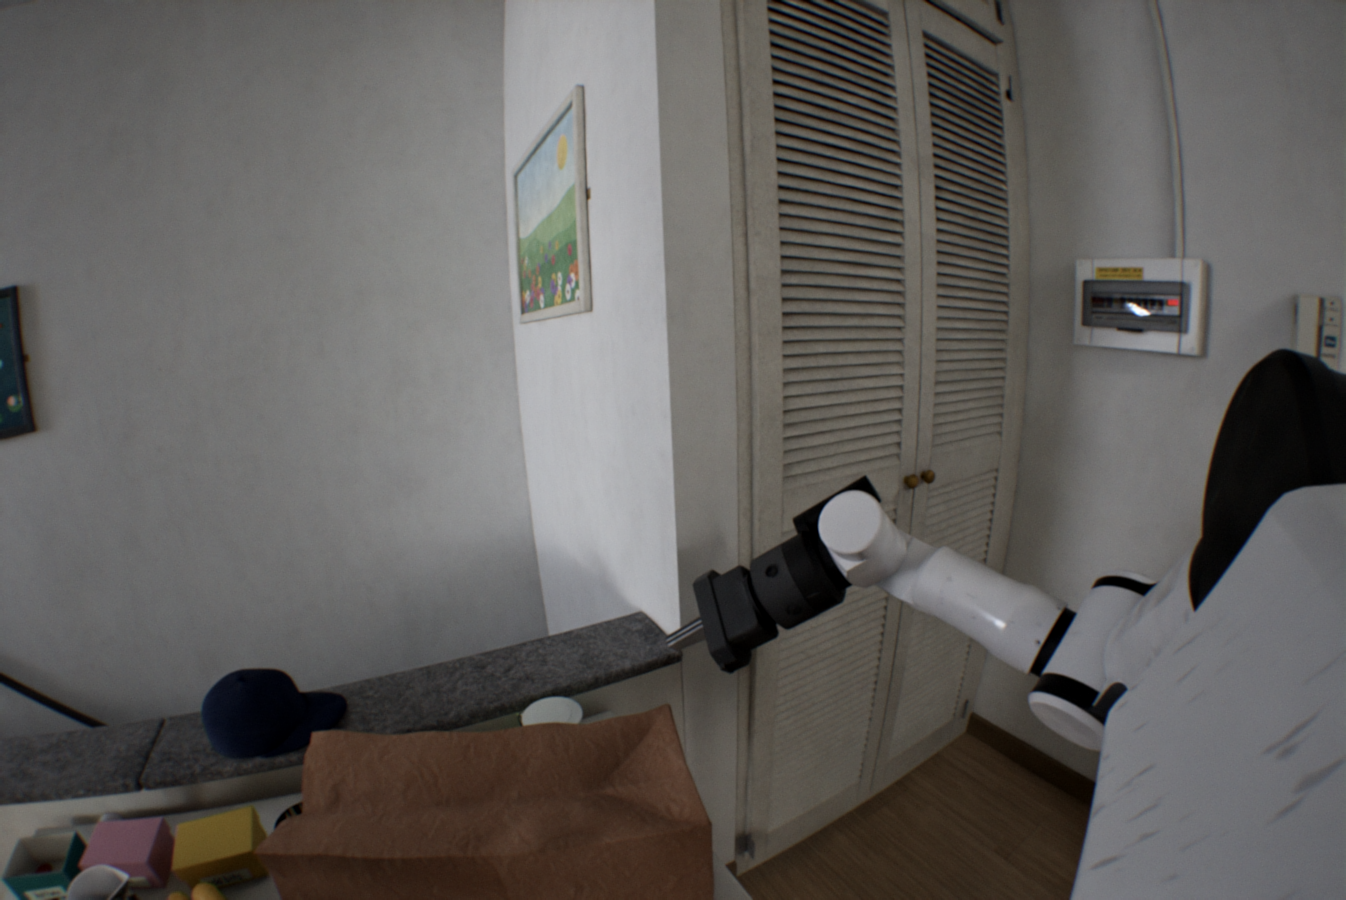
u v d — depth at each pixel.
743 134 0.771
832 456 0.991
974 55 0.976
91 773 0.482
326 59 1.213
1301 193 0.620
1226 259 0.807
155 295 1.143
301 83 1.200
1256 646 0.058
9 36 0.625
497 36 1.440
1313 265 0.640
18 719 1.012
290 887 0.296
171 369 1.214
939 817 1.303
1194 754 0.055
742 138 0.776
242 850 0.452
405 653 1.748
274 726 0.628
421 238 1.507
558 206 1.126
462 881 0.321
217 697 0.604
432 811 0.370
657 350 0.826
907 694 1.314
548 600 1.890
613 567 1.176
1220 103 0.706
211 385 1.287
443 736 0.449
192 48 0.991
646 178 0.767
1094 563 1.214
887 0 0.829
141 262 1.098
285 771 0.628
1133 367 1.058
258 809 0.571
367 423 1.551
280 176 1.252
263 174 1.225
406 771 0.405
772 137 0.778
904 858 1.188
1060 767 1.307
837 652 1.115
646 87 0.719
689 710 0.972
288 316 1.365
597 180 0.932
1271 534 0.073
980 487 1.269
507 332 1.709
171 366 1.212
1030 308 1.274
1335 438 0.097
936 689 1.405
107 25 0.810
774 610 0.544
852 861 1.205
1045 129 1.098
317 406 1.464
